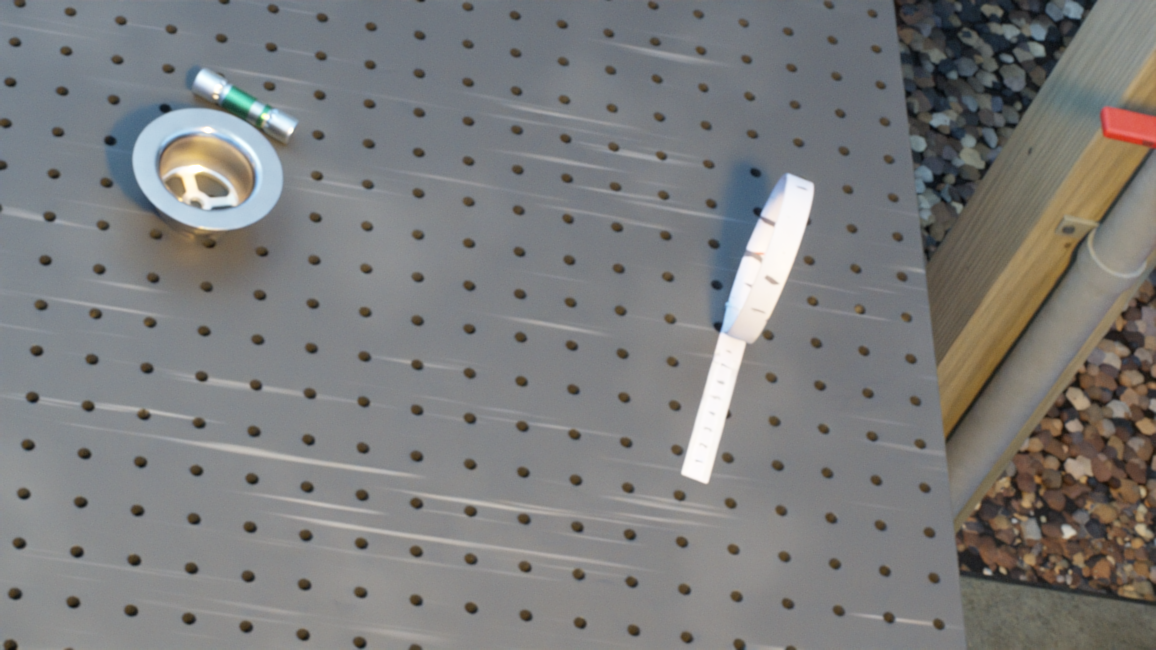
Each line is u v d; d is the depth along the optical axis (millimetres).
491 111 1538
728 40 1616
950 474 2032
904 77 2762
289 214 1463
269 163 1439
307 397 1414
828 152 1591
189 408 1382
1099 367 2633
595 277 1496
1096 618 2468
